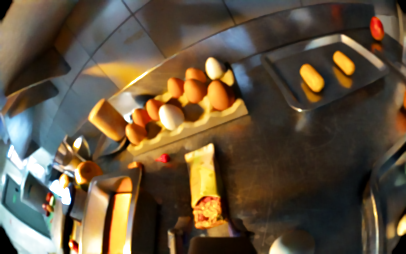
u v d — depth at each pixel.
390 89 0.097
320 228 0.093
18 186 1.043
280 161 0.170
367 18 0.162
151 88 0.432
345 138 0.132
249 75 0.308
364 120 0.122
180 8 0.285
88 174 0.277
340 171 0.116
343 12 0.198
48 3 0.089
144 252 0.134
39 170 1.948
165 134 0.278
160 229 0.181
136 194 0.160
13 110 0.185
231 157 0.210
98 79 0.415
